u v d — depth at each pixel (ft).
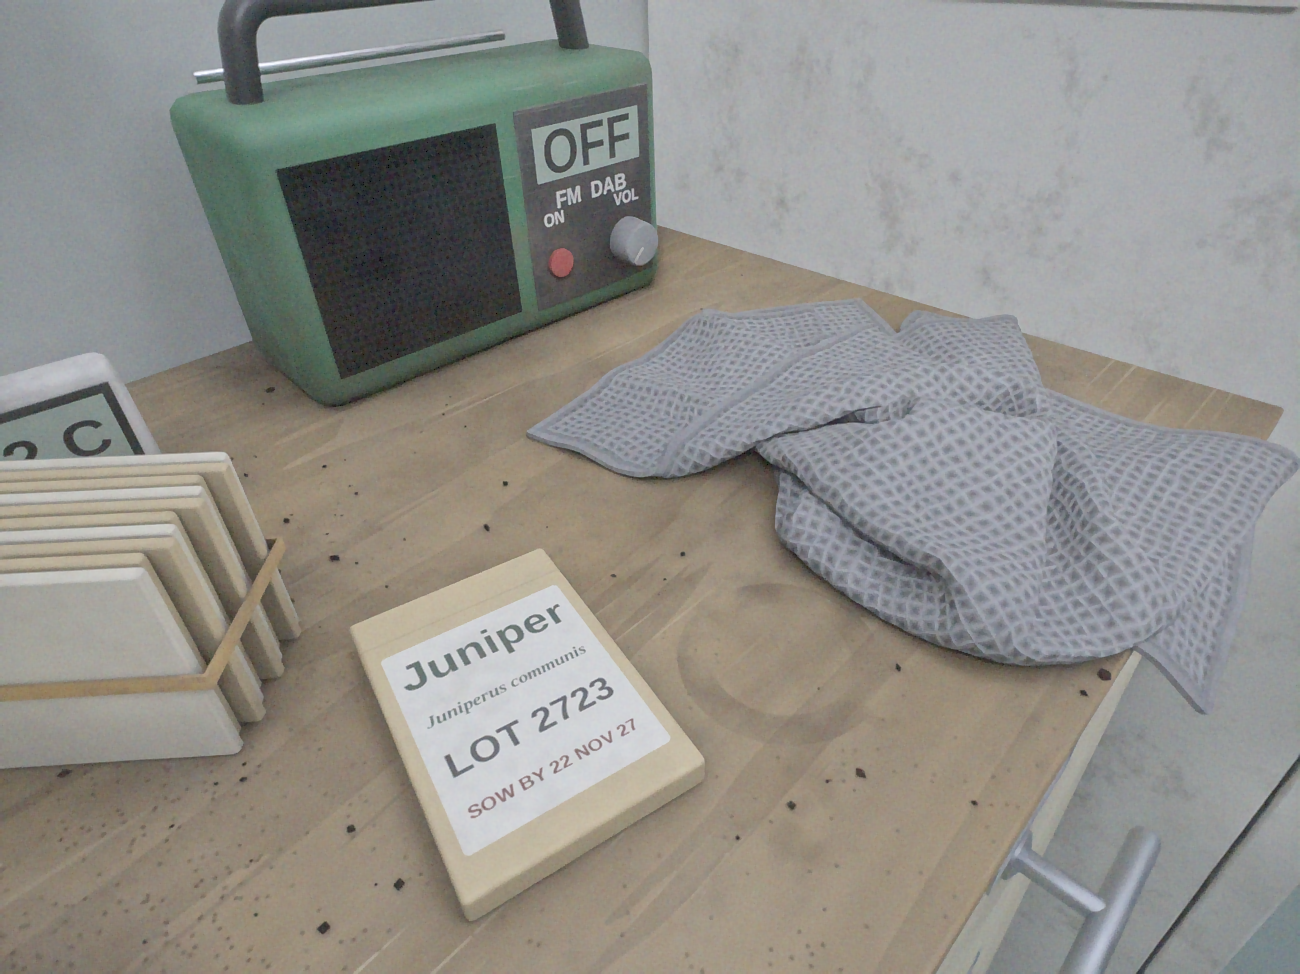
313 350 1.368
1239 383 1.536
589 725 0.840
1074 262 1.643
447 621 0.967
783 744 0.860
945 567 0.938
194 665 0.789
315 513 1.210
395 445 1.354
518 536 1.152
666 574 1.079
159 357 1.602
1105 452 1.210
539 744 0.823
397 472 1.290
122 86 1.392
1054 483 1.120
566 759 0.808
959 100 1.659
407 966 0.694
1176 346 1.582
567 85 1.481
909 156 1.786
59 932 0.729
